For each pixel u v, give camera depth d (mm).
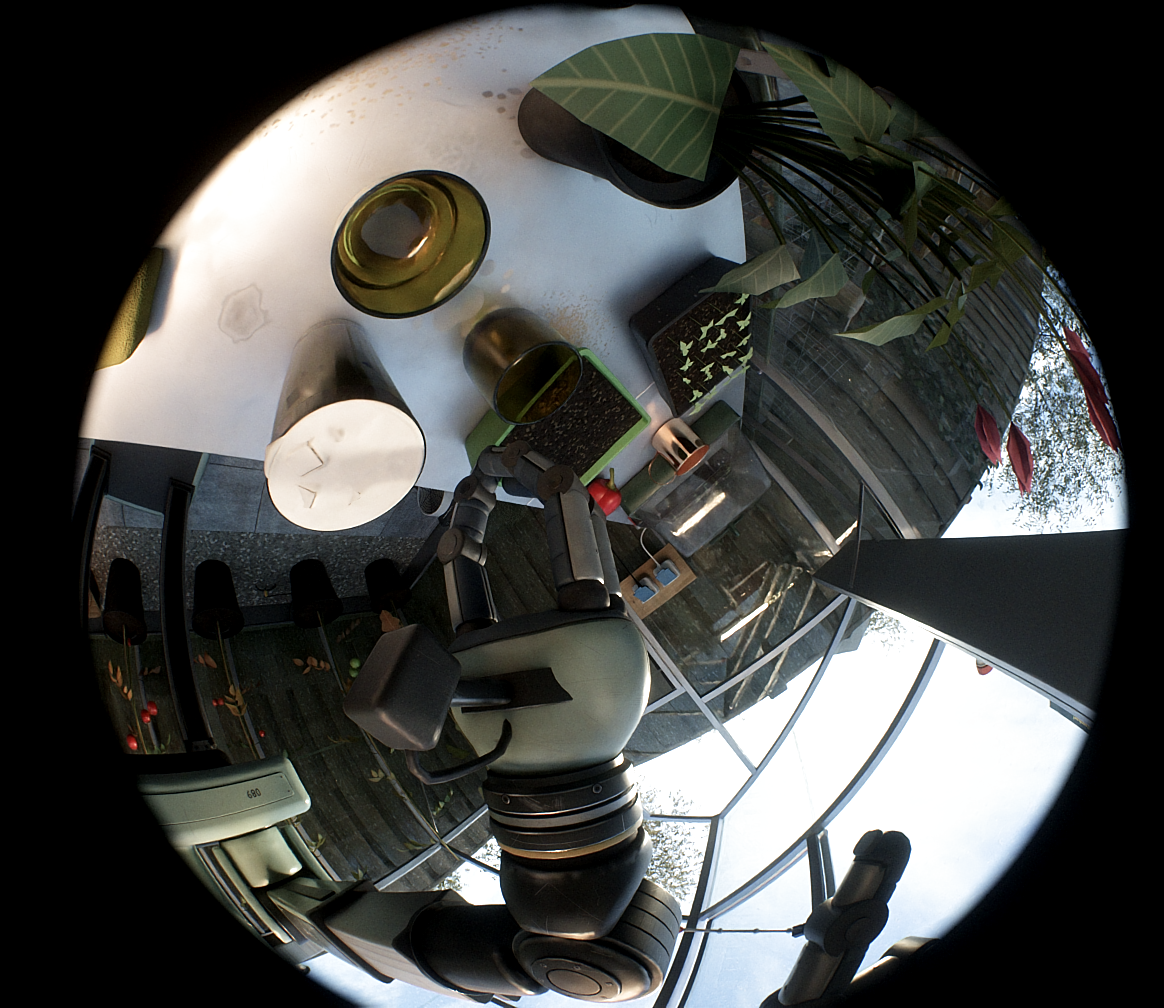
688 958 354
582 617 104
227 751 519
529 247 186
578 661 97
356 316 149
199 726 171
